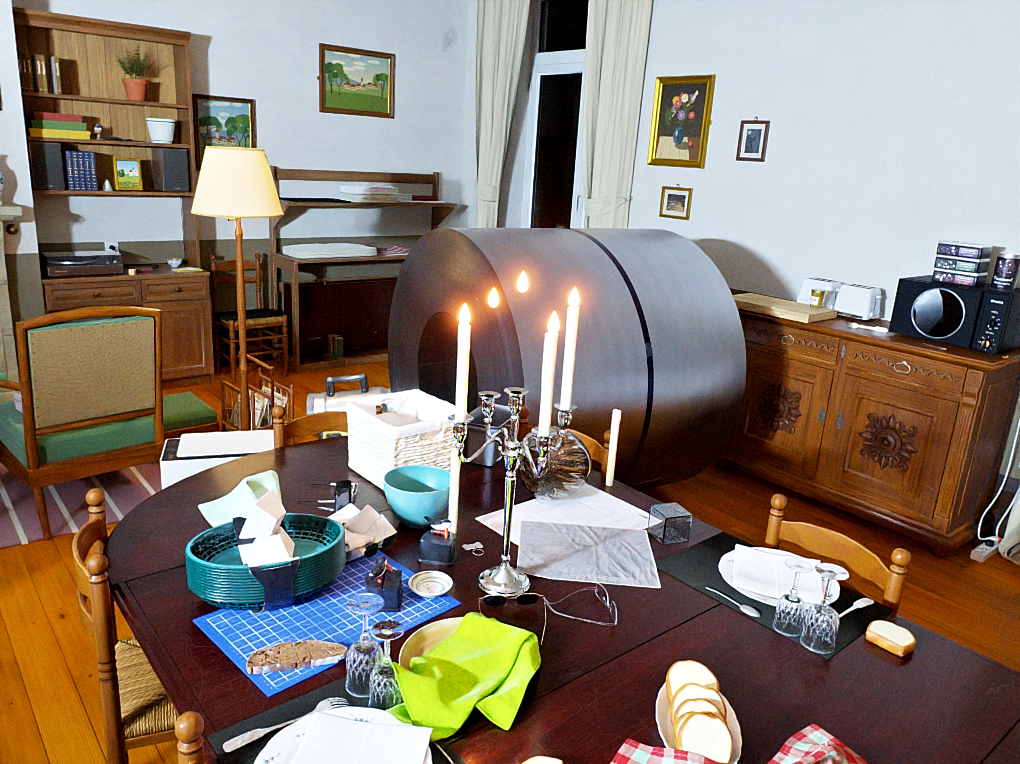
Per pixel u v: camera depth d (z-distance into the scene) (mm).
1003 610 3211
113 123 5055
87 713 2336
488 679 1404
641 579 1803
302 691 1370
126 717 1709
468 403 3923
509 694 1345
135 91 4901
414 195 6524
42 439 3278
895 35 3934
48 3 4689
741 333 3591
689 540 2007
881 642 1598
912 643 1582
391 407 4334
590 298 3224
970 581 3427
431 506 1924
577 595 1723
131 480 3890
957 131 3773
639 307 3328
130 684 1811
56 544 3267
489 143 6255
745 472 4496
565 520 2074
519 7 5891
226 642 1485
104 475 3927
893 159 4022
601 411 3195
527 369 2987
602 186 5346
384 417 2342
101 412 3361
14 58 4289
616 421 2252
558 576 1794
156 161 5155
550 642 1551
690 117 4938
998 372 3454
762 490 4259
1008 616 3168
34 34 4672
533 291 3106
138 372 3410
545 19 6424
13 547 3223
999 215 3682
